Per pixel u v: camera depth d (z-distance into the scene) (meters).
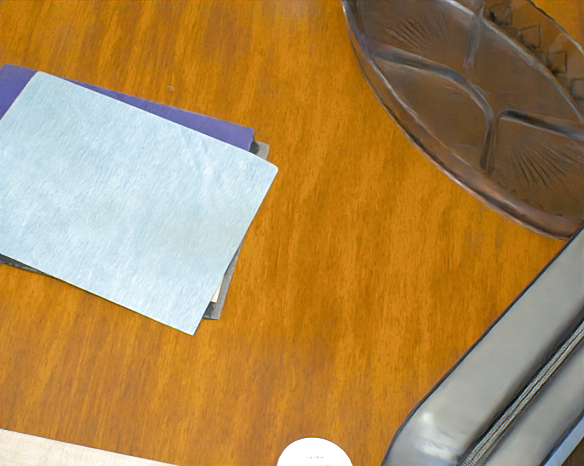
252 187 0.949
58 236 0.890
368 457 0.832
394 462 0.720
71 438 0.803
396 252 0.939
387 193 0.972
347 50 1.059
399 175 0.985
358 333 0.890
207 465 0.808
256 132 0.987
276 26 1.062
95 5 1.041
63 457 0.796
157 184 0.933
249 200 0.941
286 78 1.027
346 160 0.985
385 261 0.932
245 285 0.898
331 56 1.051
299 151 0.982
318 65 1.042
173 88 0.999
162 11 1.050
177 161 0.950
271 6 1.076
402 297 0.915
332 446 0.739
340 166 0.980
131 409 0.823
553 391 0.728
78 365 0.836
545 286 0.771
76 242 0.890
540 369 0.746
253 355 0.864
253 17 1.064
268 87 1.018
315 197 0.957
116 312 0.866
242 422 0.832
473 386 0.721
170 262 0.893
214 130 0.976
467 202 0.980
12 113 0.951
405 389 0.868
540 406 0.719
